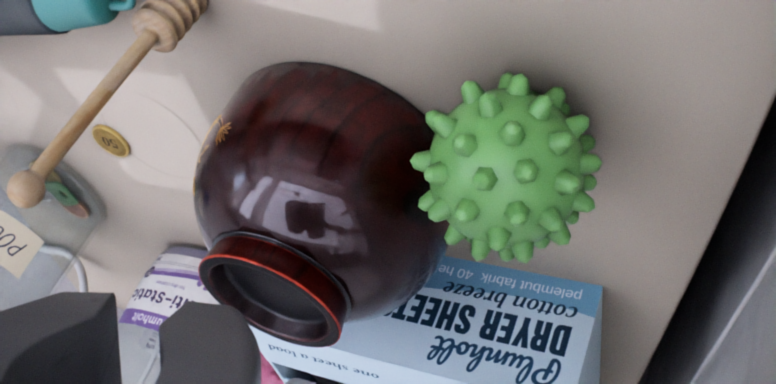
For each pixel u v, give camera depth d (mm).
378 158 271
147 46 267
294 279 265
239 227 277
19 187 223
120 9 264
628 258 311
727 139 240
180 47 316
